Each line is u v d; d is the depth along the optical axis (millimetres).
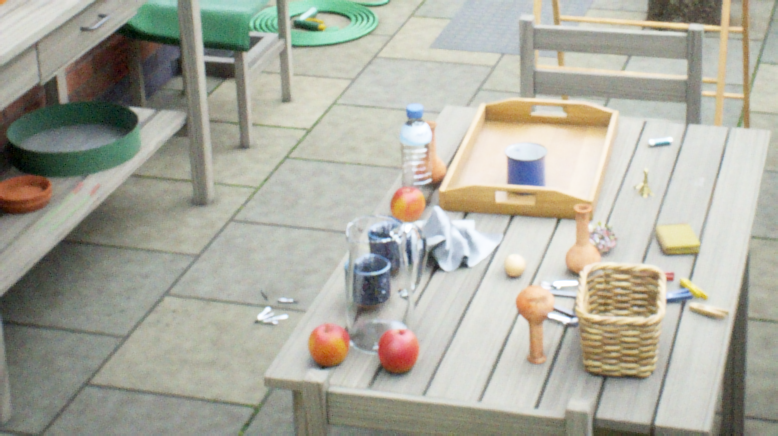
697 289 3060
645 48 3980
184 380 4230
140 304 4597
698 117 3998
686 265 3169
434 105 5851
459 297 3078
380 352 2825
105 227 5043
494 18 6659
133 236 4982
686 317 2989
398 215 3342
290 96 5909
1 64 3905
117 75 5725
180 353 4351
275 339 4402
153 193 5253
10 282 4157
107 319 4527
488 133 3748
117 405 4133
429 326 2984
